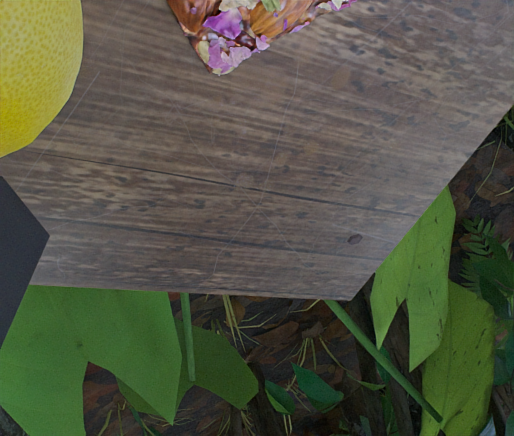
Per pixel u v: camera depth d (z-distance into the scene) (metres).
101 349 0.523
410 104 0.209
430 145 0.227
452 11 0.183
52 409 0.539
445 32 0.189
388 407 2.051
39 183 0.196
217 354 1.078
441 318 0.728
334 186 0.232
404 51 0.191
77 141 0.187
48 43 0.109
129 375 0.517
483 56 0.200
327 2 0.162
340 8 0.165
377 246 0.269
